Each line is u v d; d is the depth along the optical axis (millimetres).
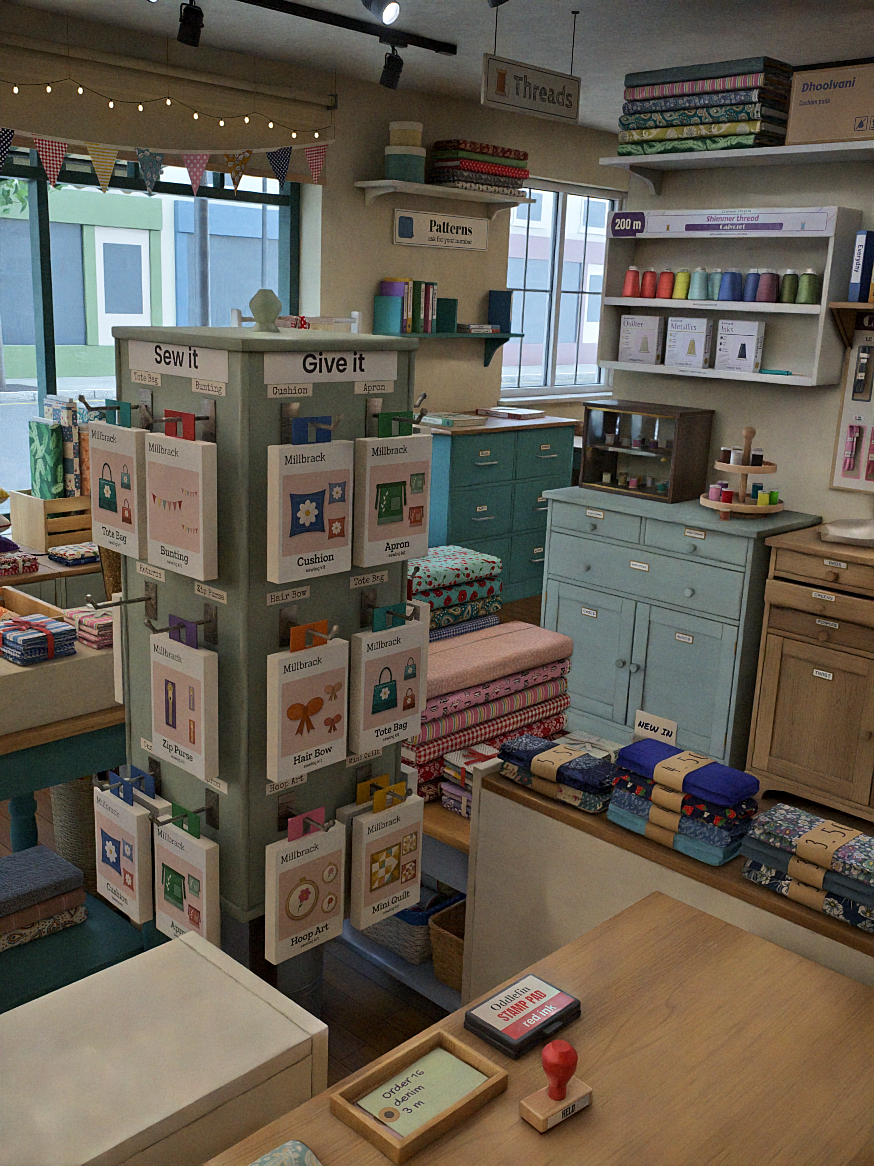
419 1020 2523
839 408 3730
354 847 1574
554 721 2563
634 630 3957
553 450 5985
